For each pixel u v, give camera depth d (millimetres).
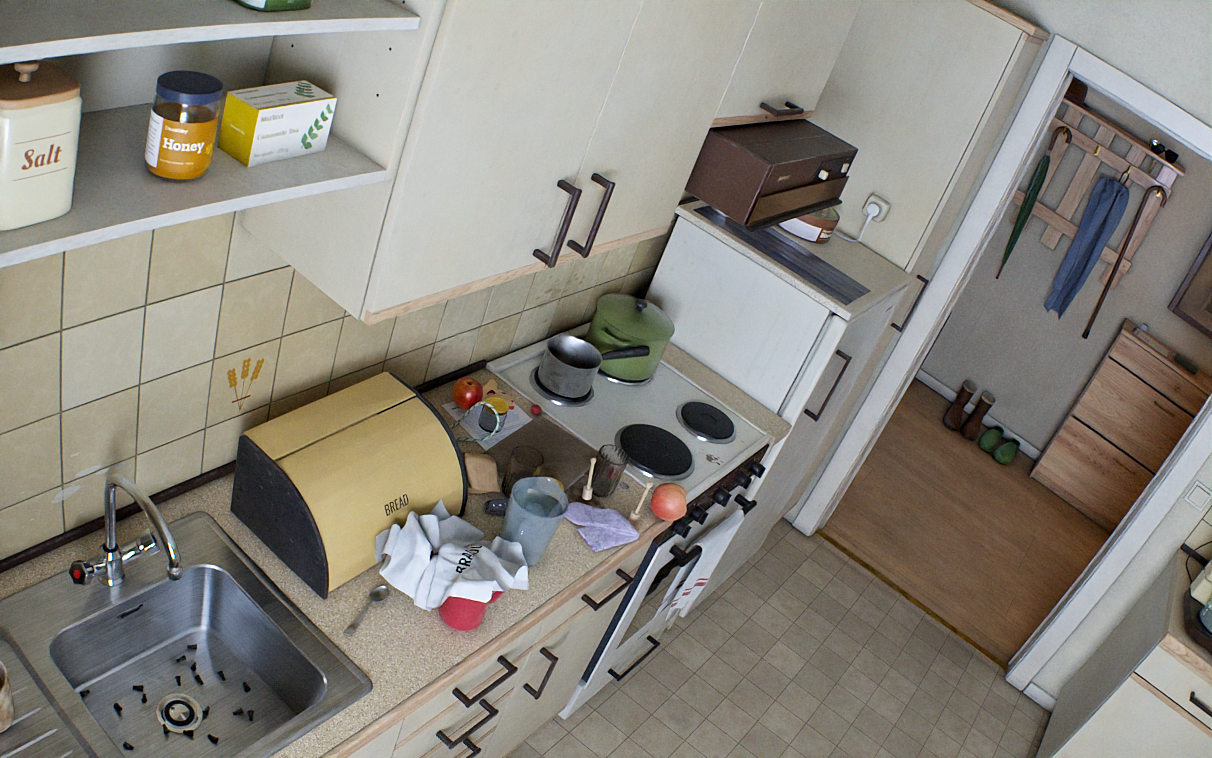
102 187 943
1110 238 4426
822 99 2864
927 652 3385
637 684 2838
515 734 2277
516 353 2413
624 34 1398
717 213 2677
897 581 3683
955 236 3055
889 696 3131
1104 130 4261
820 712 2974
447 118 1200
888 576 3691
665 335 2460
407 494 1729
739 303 2606
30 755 1151
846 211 2936
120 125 1072
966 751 3015
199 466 1685
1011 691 3346
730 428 2474
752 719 2863
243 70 1250
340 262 1323
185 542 1583
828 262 2677
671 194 1858
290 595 1584
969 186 2919
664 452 2294
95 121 1061
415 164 1205
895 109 2741
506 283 2208
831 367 2592
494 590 1616
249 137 1066
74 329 1266
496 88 1241
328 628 1558
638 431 2324
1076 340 4687
